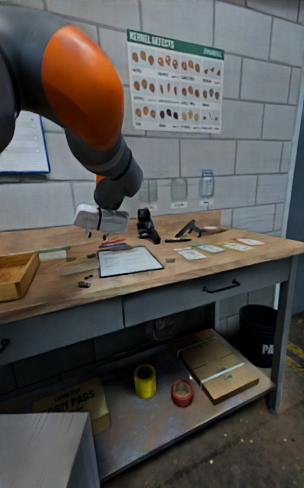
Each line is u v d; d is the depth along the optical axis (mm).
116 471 862
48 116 368
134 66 1080
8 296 586
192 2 1125
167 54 1128
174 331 1564
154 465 1038
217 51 1226
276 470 1004
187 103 1224
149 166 1223
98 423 977
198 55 1190
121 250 996
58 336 647
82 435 354
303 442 1104
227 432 1157
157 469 1024
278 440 1116
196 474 1001
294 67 1457
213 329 1626
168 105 1186
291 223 1792
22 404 1139
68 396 1075
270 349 1476
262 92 1404
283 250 907
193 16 1141
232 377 1181
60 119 363
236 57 1283
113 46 1032
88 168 577
